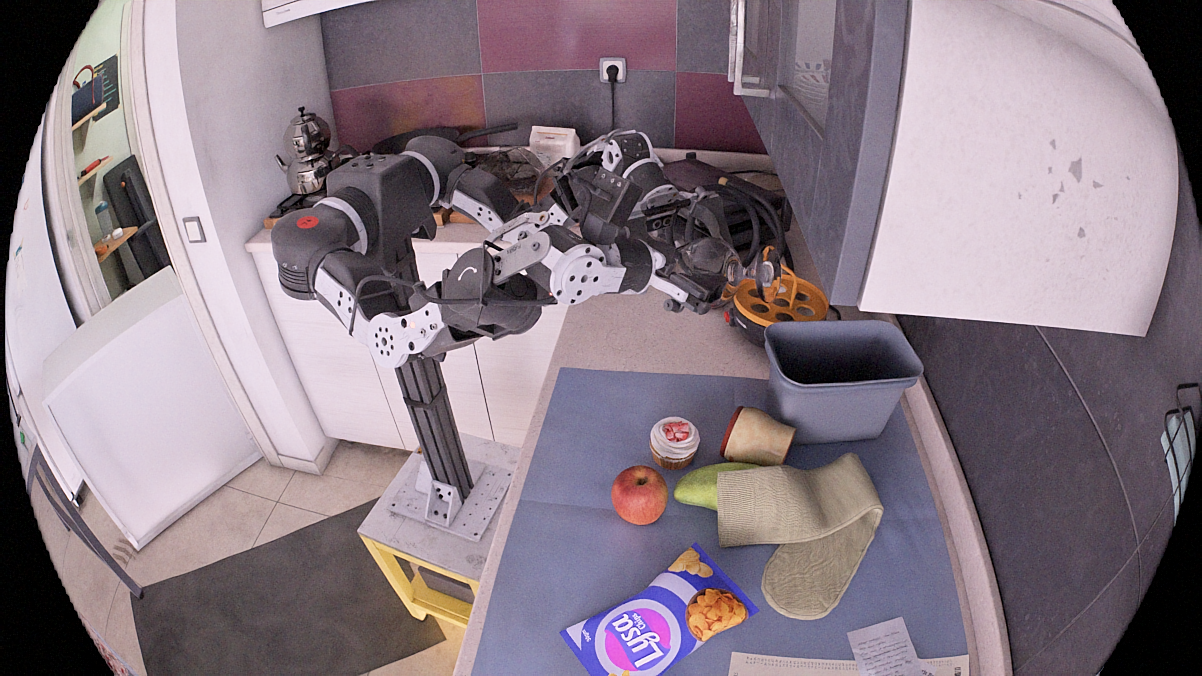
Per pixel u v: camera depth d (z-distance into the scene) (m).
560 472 0.713
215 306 1.390
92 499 1.495
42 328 1.249
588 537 0.629
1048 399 0.442
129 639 1.018
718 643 0.509
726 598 0.509
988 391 0.577
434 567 1.056
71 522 1.129
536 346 1.448
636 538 0.626
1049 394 0.441
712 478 0.639
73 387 1.079
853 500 0.625
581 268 0.461
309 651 1.229
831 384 0.634
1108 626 0.220
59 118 1.031
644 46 1.498
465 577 1.031
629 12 1.441
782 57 0.480
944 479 0.636
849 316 0.996
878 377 0.752
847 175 0.282
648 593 0.521
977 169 0.249
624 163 0.732
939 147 0.247
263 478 1.760
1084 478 0.353
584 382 0.860
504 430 1.660
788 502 0.600
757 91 0.535
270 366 1.520
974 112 0.231
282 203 1.427
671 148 1.679
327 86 1.649
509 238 0.887
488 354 1.487
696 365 0.890
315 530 1.592
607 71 1.529
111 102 1.722
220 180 1.215
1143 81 0.097
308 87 1.543
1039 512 0.423
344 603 1.382
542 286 0.484
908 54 0.223
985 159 0.244
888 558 0.574
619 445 0.751
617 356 0.913
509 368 1.506
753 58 0.658
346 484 1.769
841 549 0.585
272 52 1.315
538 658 0.500
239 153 1.275
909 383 0.645
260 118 1.337
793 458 0.719
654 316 1.006
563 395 0.837
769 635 0.512
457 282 0.503
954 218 0.269
